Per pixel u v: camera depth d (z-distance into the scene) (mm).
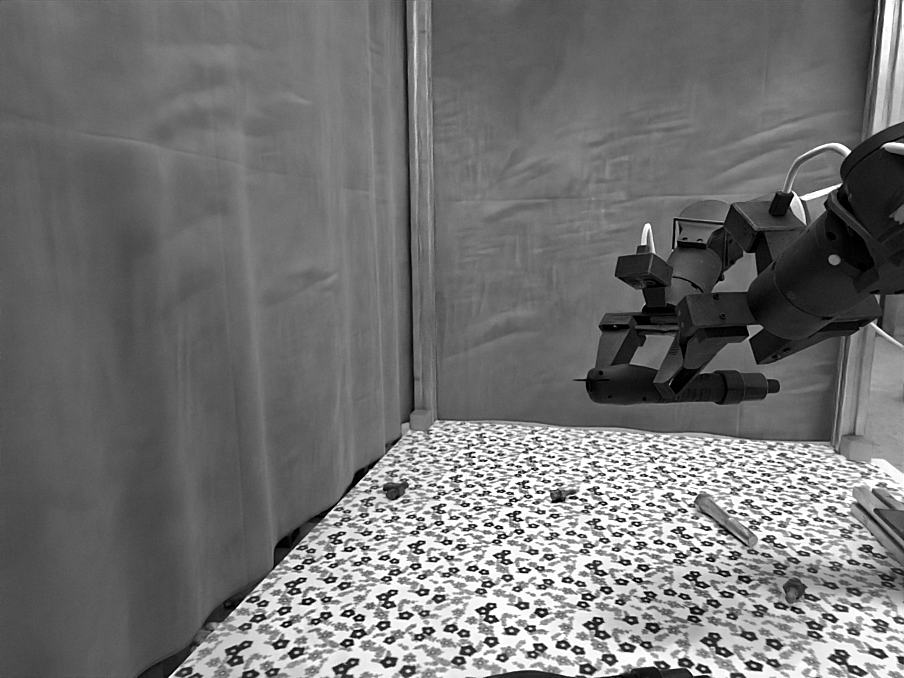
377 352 1037
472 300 1243
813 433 1132
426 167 1165
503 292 1237
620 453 1080
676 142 1099
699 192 1112
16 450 393
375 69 1031
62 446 432
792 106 1044
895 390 4502
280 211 727
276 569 703
